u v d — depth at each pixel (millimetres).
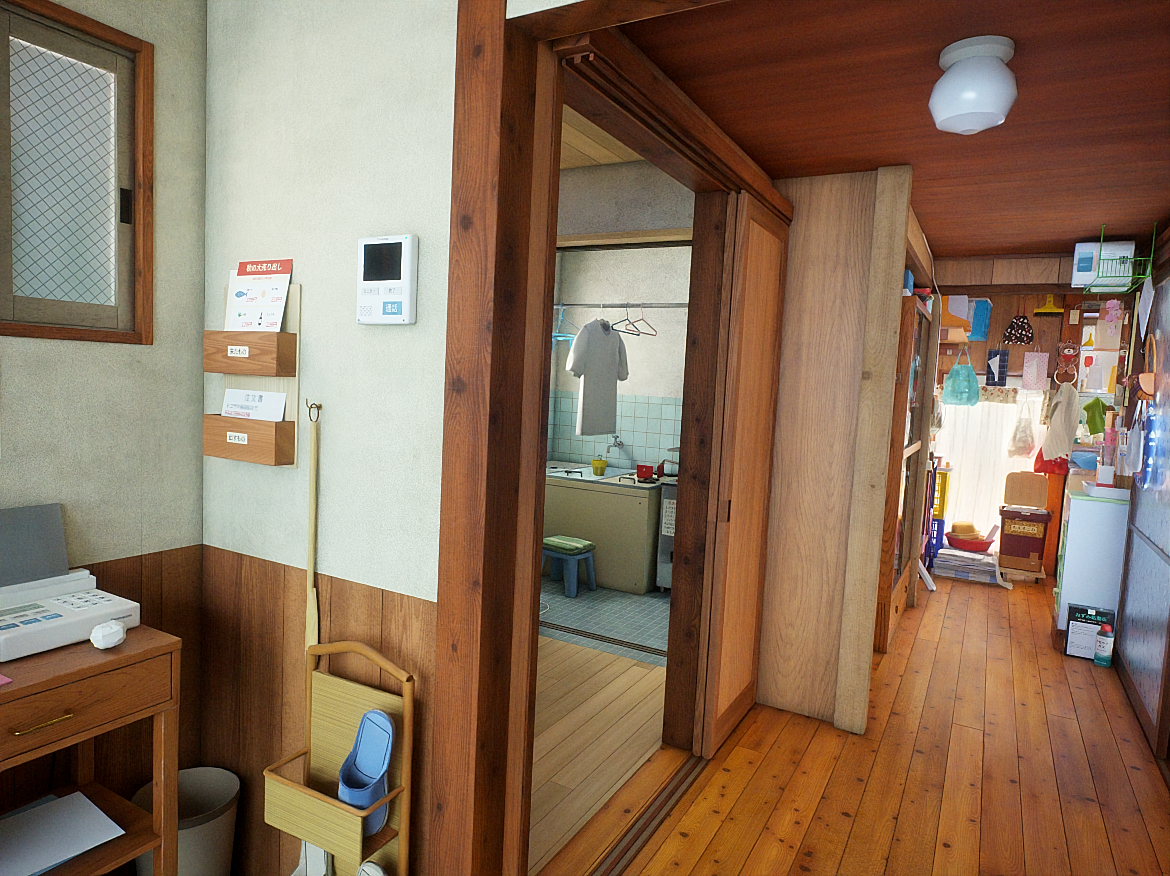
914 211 3151
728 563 2470
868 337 2596
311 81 1528
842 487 2702
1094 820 2196
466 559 1374
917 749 2582
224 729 1777
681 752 2480
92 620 1349
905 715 2850
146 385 1639
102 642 1297
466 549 1373
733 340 2331
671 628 2504
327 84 1506
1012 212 3087
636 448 5053
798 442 2774
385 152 1435
